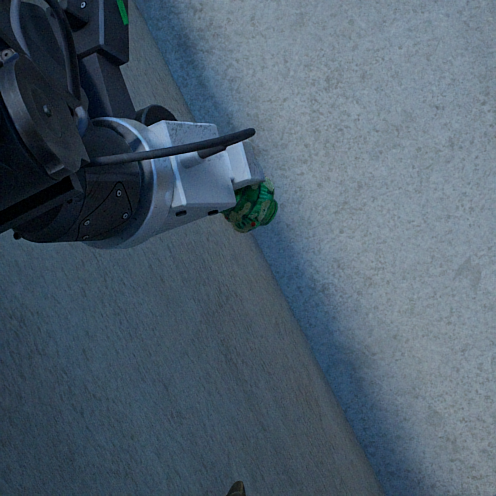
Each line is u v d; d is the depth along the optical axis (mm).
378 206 1789
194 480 1097
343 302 1817
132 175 708
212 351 1334
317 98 1770
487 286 1795
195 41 1772
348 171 1784
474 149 1764
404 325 1815
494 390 1819
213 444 1193
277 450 1400
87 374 975
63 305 993
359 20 1747
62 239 693
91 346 1010
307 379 1711
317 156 1784
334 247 1804
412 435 1841
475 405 1826
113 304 1106
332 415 1758
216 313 1420
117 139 713
